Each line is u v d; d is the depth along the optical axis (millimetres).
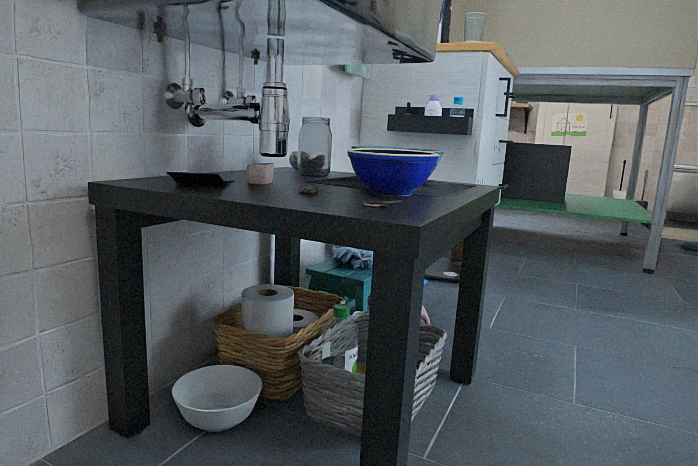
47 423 762
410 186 738
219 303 1121
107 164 801
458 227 683
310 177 988
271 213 591
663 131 3726
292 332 1028
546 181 2560
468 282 1023
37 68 674
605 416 960
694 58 1883
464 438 871
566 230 3065
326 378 868
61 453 768
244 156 1132
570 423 931
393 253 526
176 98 897
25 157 677
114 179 818
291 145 1310
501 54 1565
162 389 980
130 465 753
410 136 1619
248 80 1106
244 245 1179
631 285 1900
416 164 710
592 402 1011
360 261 1309
